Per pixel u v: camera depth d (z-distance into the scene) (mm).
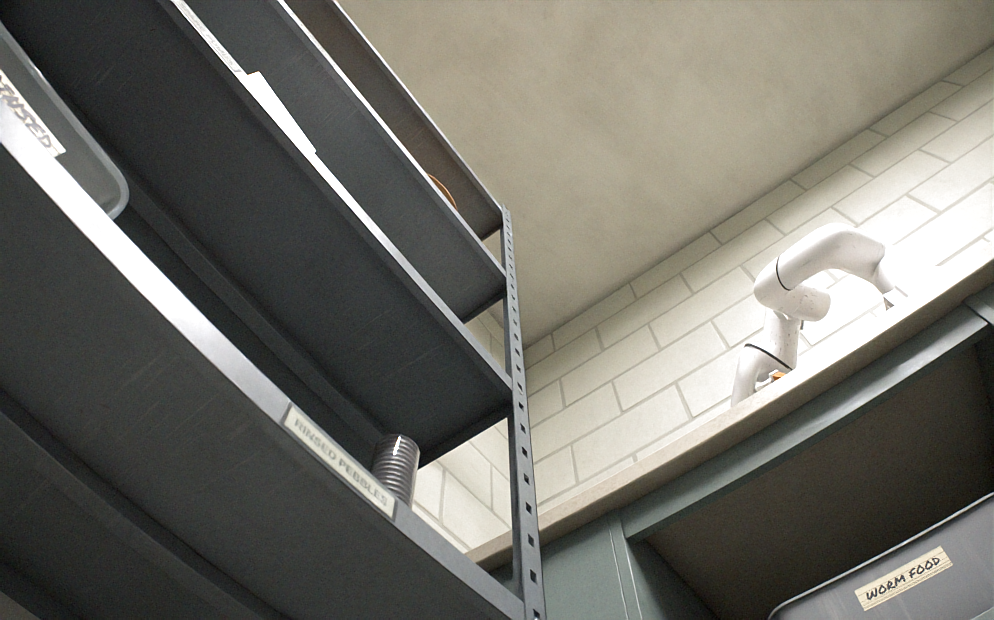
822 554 1015
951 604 546
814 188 2278
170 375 442
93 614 595
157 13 660
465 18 2132
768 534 979
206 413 460
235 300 830
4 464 487
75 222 351
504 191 2457
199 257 797
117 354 432
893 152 2102
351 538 528
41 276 399
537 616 584
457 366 914
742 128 2345
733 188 2466
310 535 526
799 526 974
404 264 816
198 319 413
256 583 559
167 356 434
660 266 2597
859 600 612
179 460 483
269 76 1071
